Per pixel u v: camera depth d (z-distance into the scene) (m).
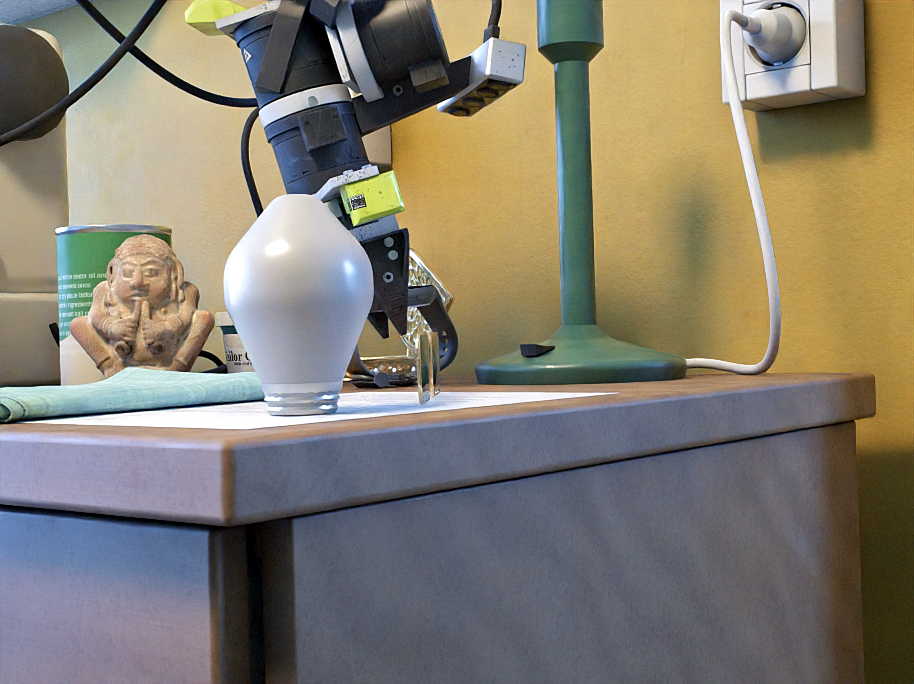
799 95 0.847
